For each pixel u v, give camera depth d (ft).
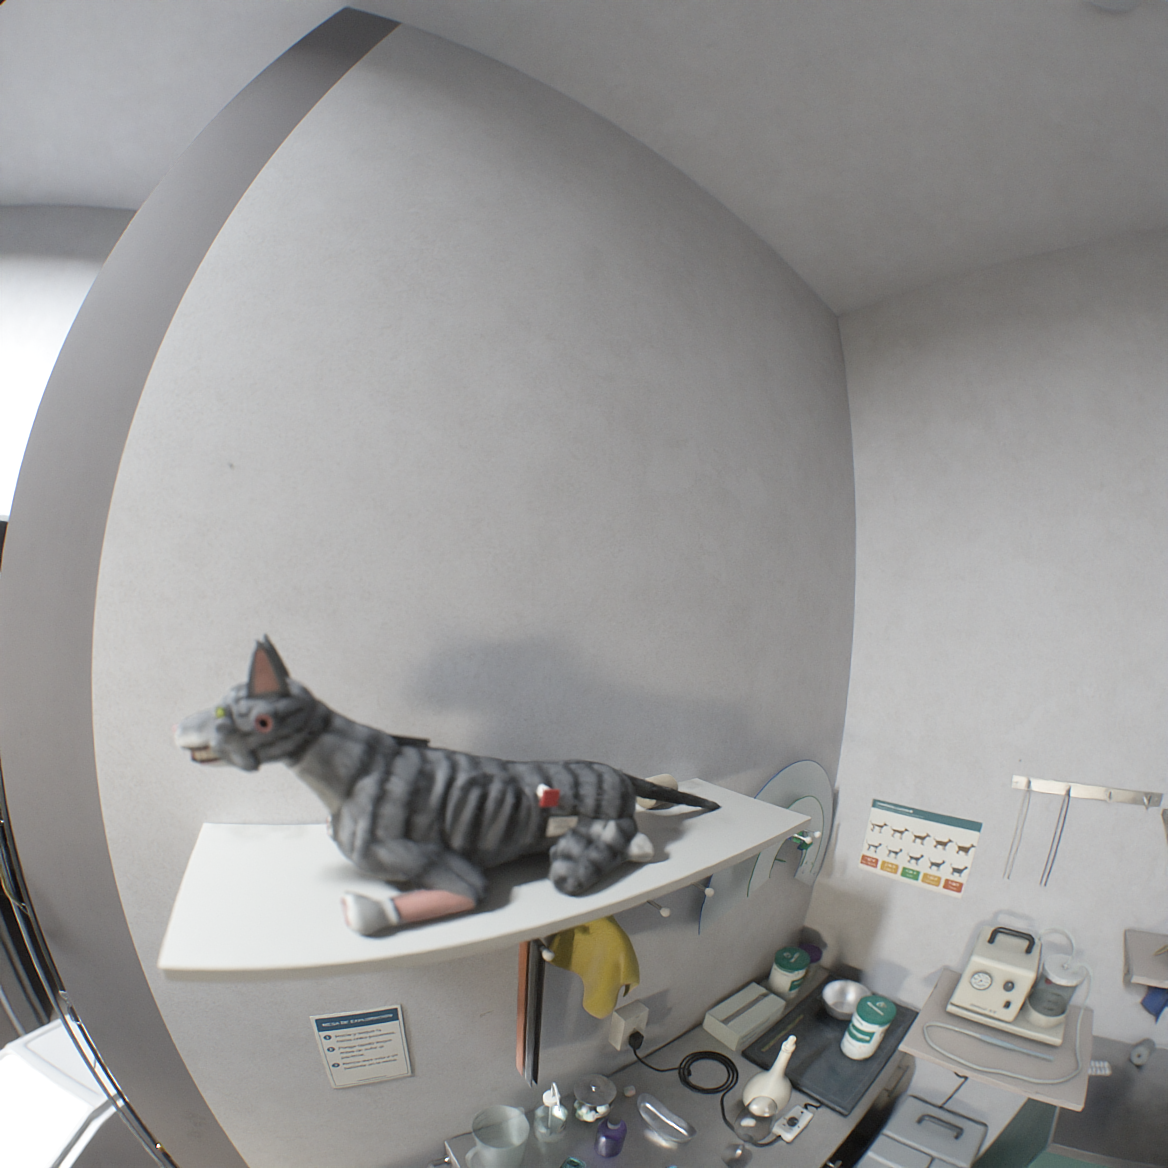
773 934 3.738
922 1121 1.816
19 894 2.765
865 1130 2.474
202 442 1.274
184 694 1.256
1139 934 1.346
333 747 1.140
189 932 0.697
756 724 3.283
